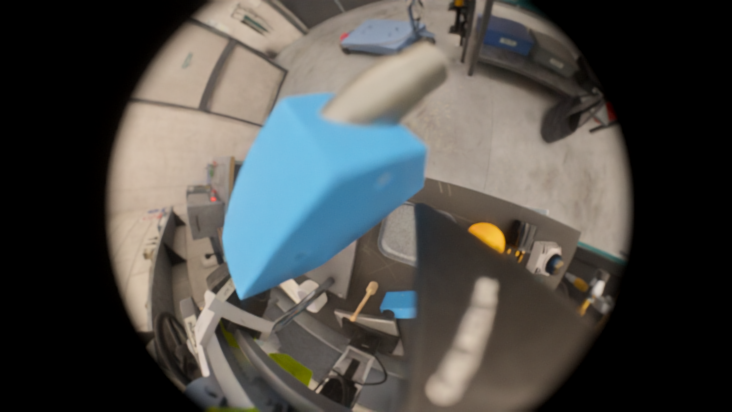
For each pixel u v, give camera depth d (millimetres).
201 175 956
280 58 1538
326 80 1148
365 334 277
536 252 128
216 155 1087
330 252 54
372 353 220
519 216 153
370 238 270
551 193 497
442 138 838
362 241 278
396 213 241
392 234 248
